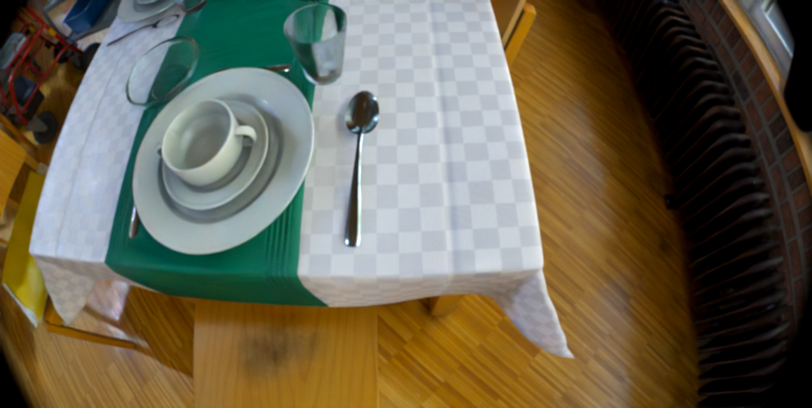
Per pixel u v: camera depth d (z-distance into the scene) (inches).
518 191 17.49
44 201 18.14
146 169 18.00
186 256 16.68
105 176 18.92
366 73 20.76
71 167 19.33
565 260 45.68
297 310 26.70
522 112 54.40
